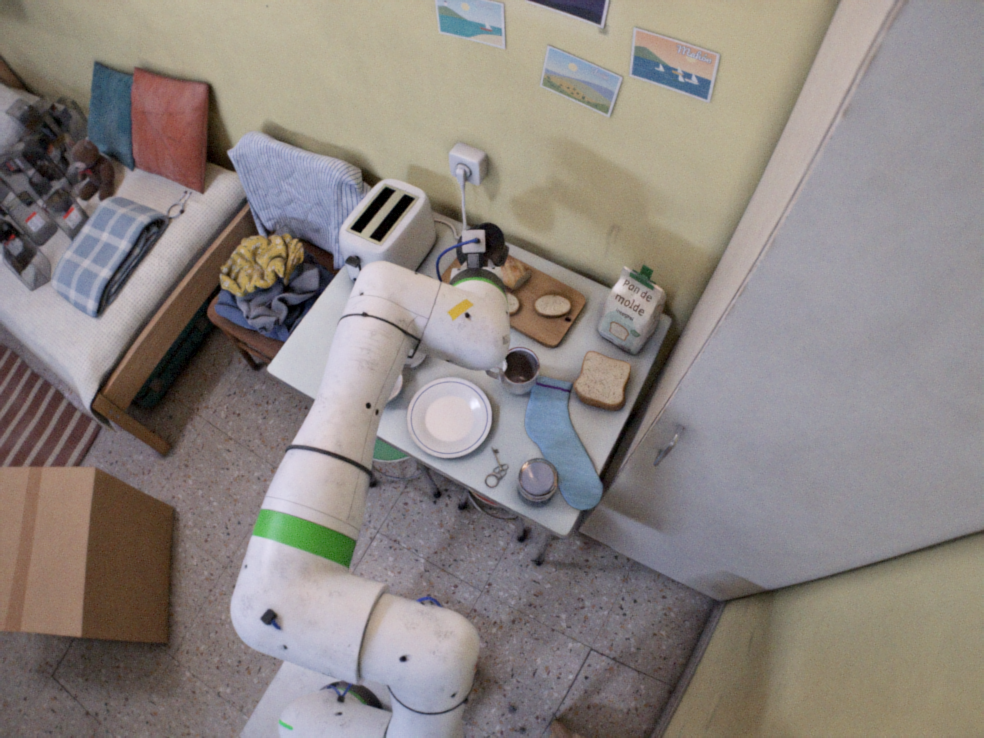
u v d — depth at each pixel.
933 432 0.591
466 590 1.891
